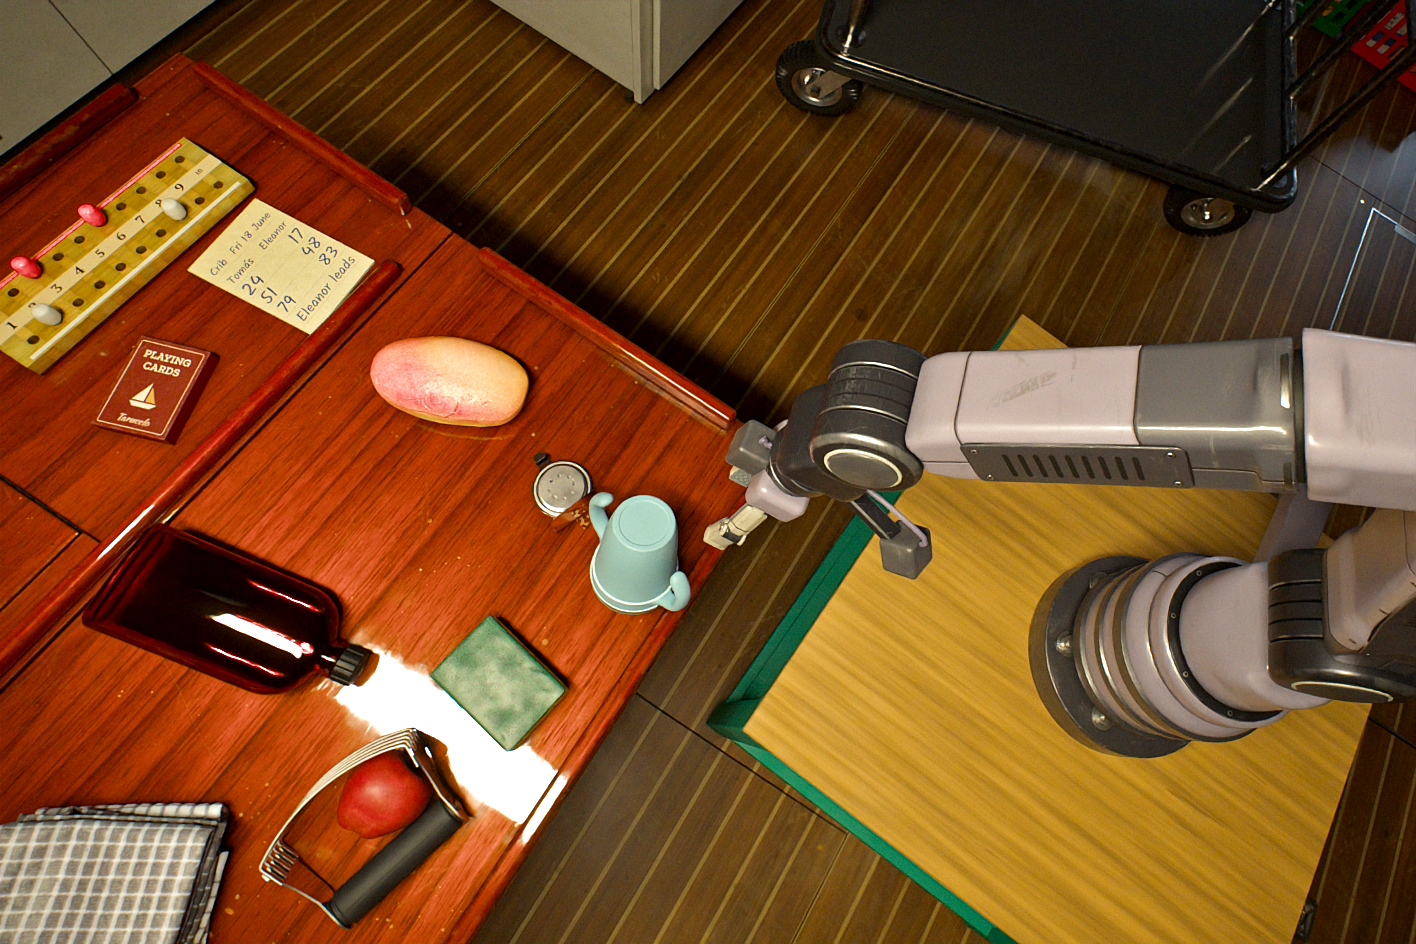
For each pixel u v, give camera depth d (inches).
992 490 38.73
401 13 74.51
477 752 30.26
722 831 56.60
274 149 36.89
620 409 35.80
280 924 27.43
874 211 76.75
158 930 24.85
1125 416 13.67
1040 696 35.64
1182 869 34.39
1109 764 35.33
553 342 36.26
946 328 73.86
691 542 34.41
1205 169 71.04
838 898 56.52
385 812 27.07
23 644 28.25
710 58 79.31
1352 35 65.83
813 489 18.55
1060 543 38.45
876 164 78.66
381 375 32.69
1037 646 35.49
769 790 58.06
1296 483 13.17
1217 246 83.23
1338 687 23.21
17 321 31.47
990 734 34.83
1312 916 62.13
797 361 69.98
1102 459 14.16
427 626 31.39
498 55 74.91
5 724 27.88
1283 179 72.23
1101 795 34.81
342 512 32.21
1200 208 79.16
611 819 55.58
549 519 33.63
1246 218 78.55
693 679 59.67
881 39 69.20
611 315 68.23
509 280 35.86
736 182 75.00
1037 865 33.37
